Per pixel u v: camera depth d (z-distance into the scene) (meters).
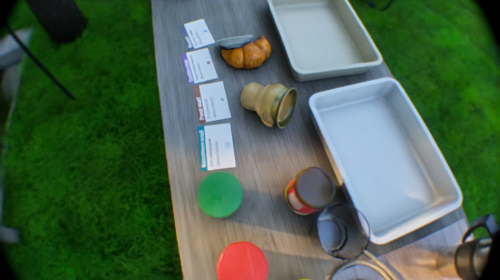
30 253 1.034
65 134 1.338
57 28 1.499
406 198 0.473
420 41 1.722
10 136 1.313
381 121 0.547
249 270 0.347
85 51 1.588
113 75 1.503
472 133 1.395
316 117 0.487
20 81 1.493
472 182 1.251
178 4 0.704
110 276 1.031
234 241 0.437
